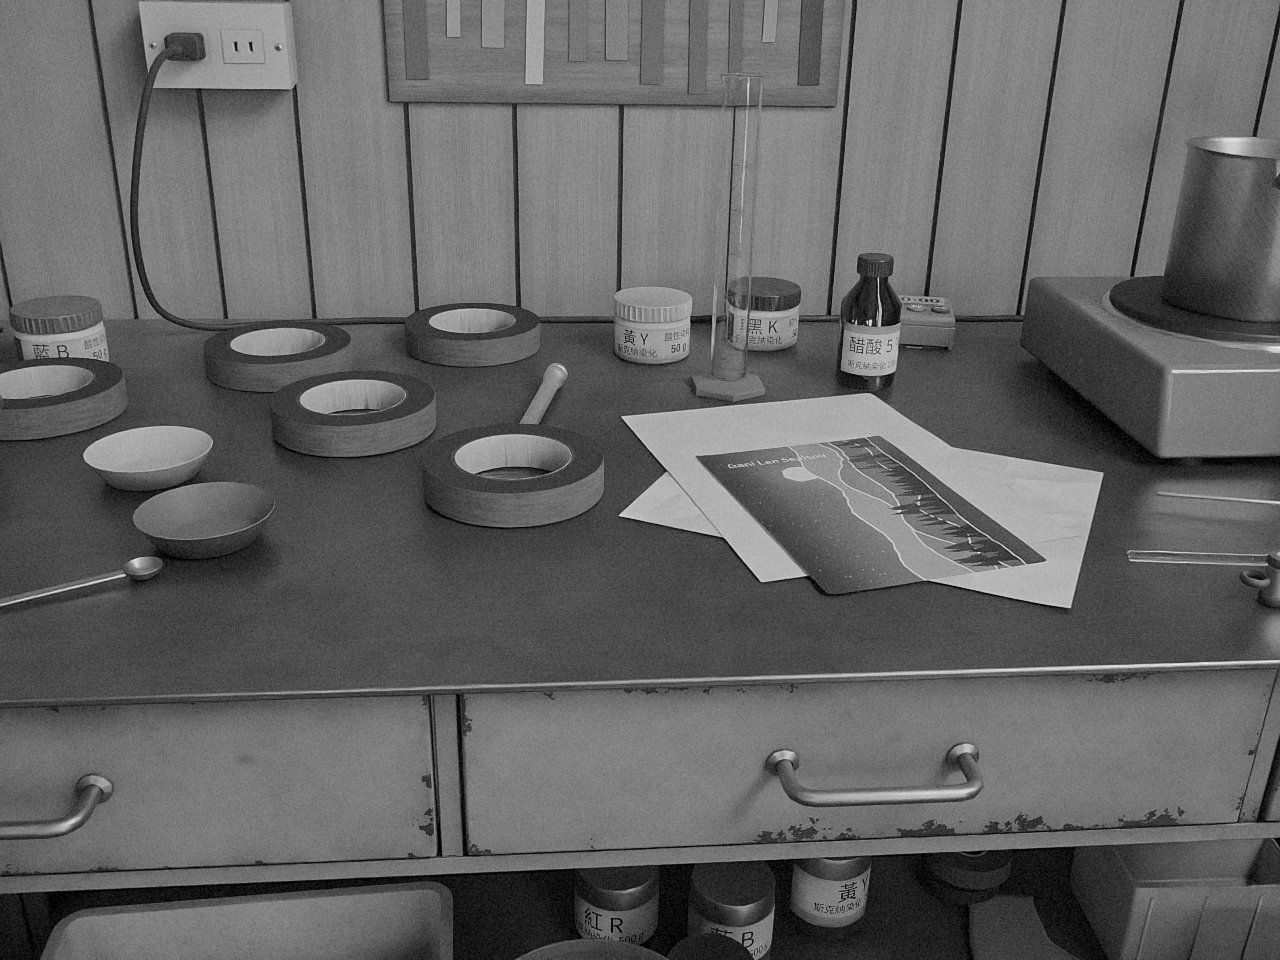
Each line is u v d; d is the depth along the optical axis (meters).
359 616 0.667
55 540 0.743
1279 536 0.784
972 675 0.632
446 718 0.638
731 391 0.994
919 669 0.630
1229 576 0.732
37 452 0.867
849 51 1.156
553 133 1.156
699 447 0.896
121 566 0.714
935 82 1.168
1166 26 1.166
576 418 0.951
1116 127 1.201
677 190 1.188
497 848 0.669
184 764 0.630
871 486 0.832
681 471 0.853
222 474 0.838
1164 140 1.210
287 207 1.162
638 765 0.656
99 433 0.902
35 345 0.994
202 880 0.665
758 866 1.309
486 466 0.851
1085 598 0.703
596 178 1.176
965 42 1.156
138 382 1.006
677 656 0.637
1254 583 0.691
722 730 0.651
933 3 1.139
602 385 1.023
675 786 0.663
